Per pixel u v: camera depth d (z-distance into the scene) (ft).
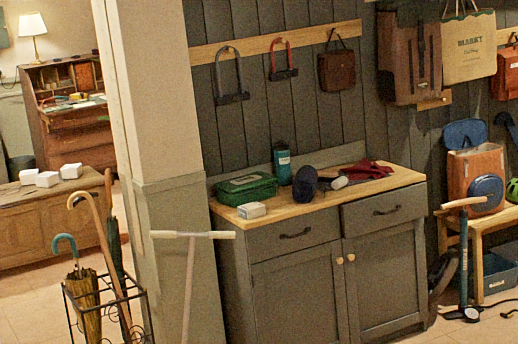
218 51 11.676
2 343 14.255
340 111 12.974
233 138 12.226
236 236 11.474
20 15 22.138
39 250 17.197
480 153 13.401
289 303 11.718
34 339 14.271
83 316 11.420
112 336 14.064
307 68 12.544
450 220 13.816
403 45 12.449
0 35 22.383
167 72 11.190
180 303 12.021
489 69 13.645
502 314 13.215
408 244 12.478
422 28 12.491
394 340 12.898
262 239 11.264
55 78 23.042
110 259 11.675
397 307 12.640
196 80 11.767
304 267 11.705
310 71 12.579
